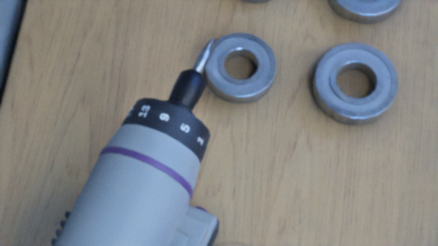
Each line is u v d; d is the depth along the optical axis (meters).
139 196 0.575
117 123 0.843
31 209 0.812
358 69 0.863
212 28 0.879
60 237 0.580
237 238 0.806
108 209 0.570
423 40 0.879
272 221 0.812
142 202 0.574
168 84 0.857
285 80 0.861
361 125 0.846
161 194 0.581
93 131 0.839
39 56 0.866
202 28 0.879
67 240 0.571
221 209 0.815
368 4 0.873
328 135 0.842
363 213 0.816
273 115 0.848
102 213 0.570
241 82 0.842
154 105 0.603
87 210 0.575
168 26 0.879
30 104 0.848
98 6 0.886
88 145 0.834
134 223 0.570
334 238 0.807
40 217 0.809
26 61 0.863
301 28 0.881
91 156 0.831
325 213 0.815
